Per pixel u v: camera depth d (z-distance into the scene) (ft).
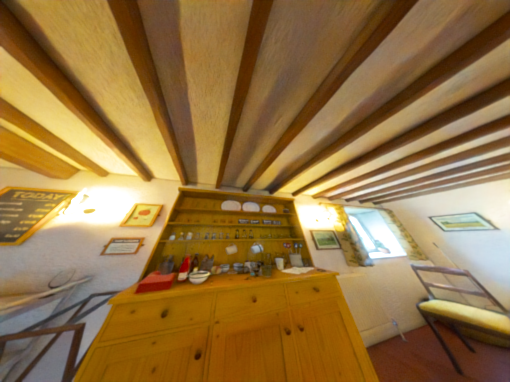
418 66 1.843
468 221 5.871
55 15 1.398
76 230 3.360
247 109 2.440
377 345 3.563
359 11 1.390
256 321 2.252
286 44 1.623
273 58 1.748
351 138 2.861
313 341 2.312
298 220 4.918
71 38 1.559
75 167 4.288
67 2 1.322
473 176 4.858
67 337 2.336
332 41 1.602
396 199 7.779
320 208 6.882
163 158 3.894
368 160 3.679
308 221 5.979
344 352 2.335
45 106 2.346
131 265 3.223
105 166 4.288
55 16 1.404
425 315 3.426
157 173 4.770
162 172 4.703
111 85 2.039
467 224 5.879
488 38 1.477
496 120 2.688
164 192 4.830
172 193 4.901
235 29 1.505
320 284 2.984
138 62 1.601
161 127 2.535
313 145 3.406
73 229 3.356
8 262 2.708
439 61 1.794
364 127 2.625
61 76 1.865
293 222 5.182
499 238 5.200
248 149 3.529
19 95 2.163
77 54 1.693
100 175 4.406
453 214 6.242
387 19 1.299
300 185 5.996
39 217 3.294
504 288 4.938
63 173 3.996
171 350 1.815
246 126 2.809
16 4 1.329
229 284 2.443
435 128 2.614
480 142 3.355
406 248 6.445
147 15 1.404
